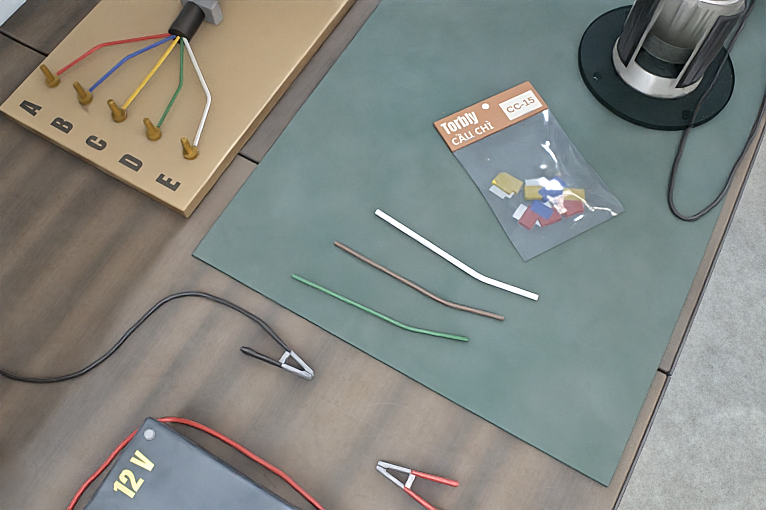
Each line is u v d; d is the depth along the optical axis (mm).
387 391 486
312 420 478
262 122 583
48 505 455
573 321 503
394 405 482
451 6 631
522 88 587
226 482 419
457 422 476
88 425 478
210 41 602
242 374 492
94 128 565
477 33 617
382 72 600
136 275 526
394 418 478
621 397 479
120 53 598
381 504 454
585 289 513
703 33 508
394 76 598
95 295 519
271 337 504
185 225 543
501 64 602
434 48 611
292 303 511
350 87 594
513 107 579
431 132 573
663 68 599
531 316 505
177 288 521
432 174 556
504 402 479
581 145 566
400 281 518
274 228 538
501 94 585
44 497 458
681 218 534
